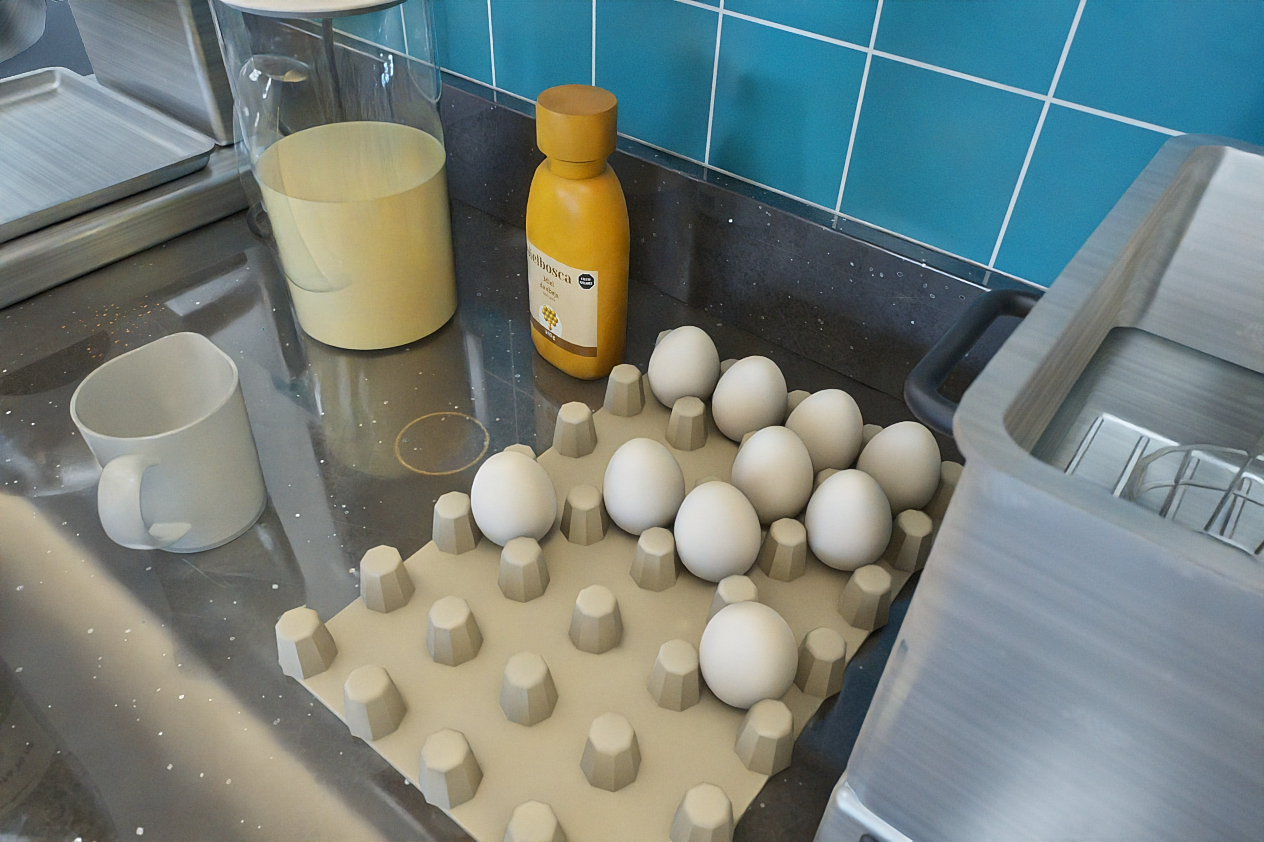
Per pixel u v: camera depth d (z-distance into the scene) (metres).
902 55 0.488
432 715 0.399
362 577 0.435
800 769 0.391
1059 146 0.462
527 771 0.381
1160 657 0.194
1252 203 0.323
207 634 0.431
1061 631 0.207
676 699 0.401
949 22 0.464
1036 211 0.486
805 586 0.461
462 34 0.688
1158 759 0.209
